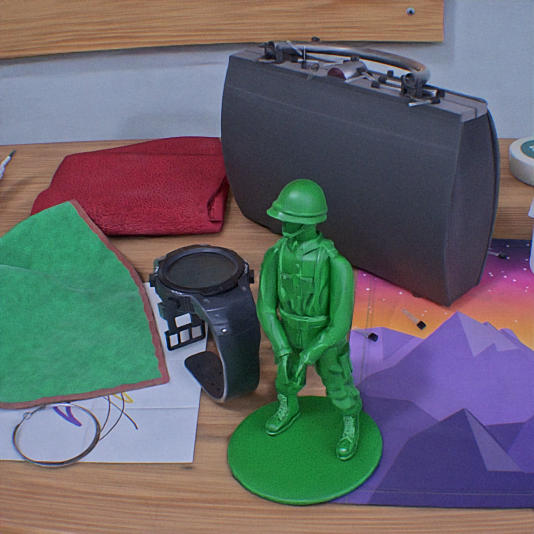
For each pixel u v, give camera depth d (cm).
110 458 42.6
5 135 82.5
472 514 37.9
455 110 45.5
